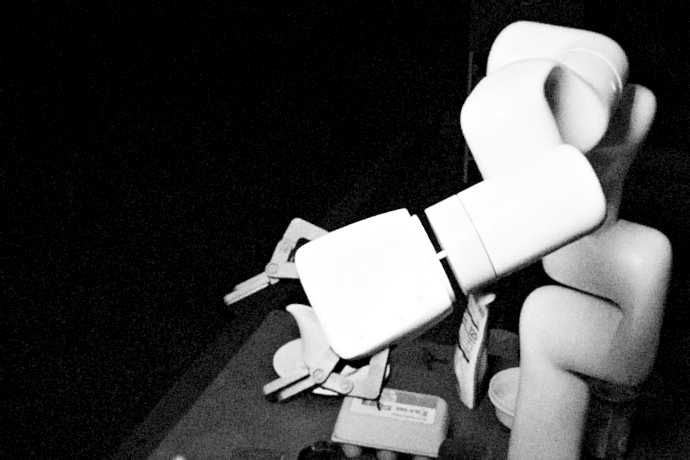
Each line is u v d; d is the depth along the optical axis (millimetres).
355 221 4835
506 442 1787
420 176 5601
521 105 1003
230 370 1896
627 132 1343
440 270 944
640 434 1847
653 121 1367
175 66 6422
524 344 1528
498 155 1013
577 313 1496
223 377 1874
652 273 1422
